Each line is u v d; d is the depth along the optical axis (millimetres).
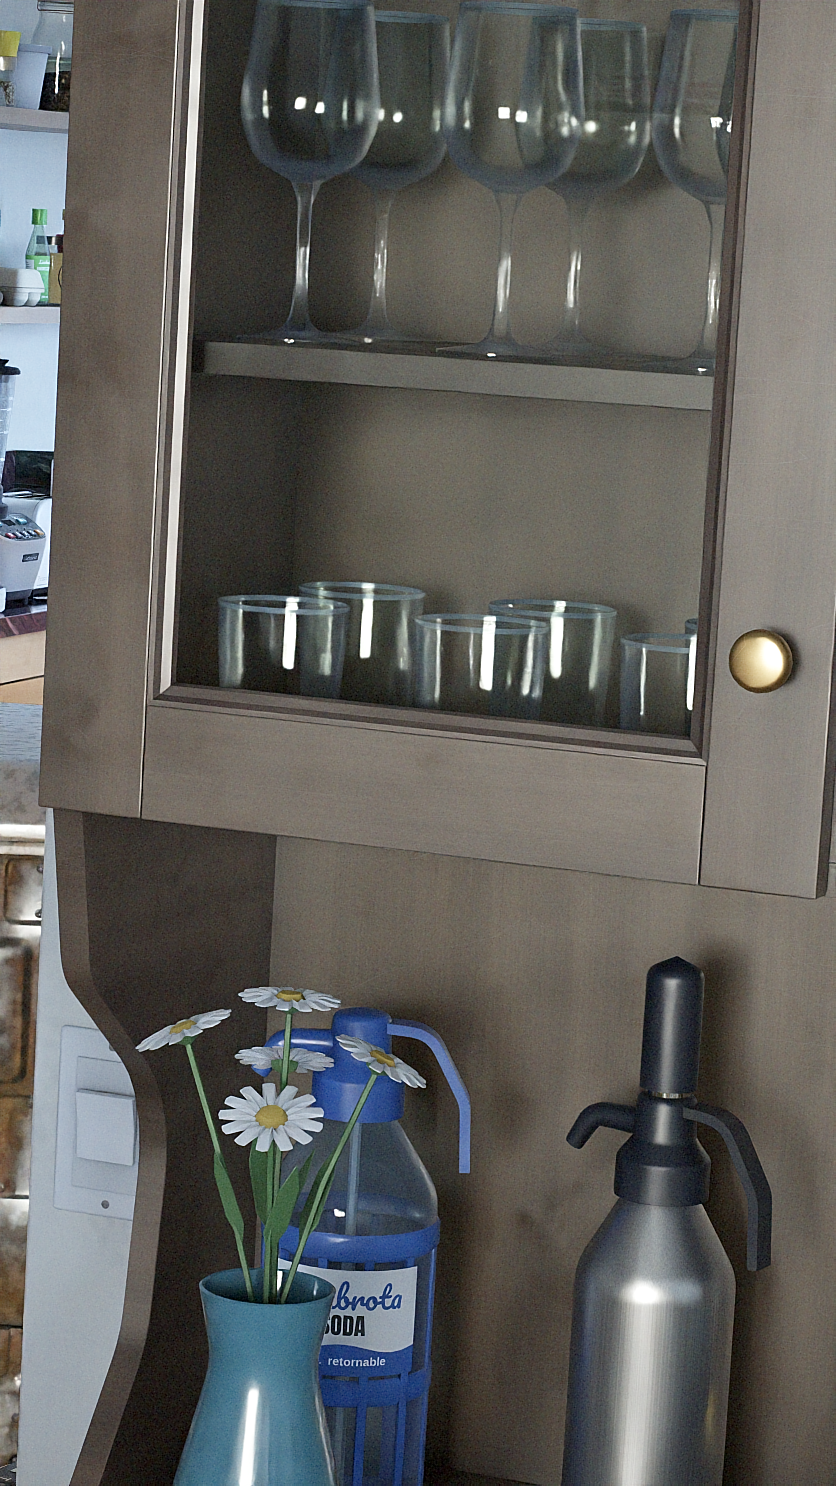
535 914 2290
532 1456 2327
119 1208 2423
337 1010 2344
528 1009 2298
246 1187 2358
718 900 2247
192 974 2249
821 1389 2255
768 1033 2244
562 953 2286
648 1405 2137
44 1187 2450
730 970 2249
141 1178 2247
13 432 7534
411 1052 2329
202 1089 1988
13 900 4714
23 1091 4742
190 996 2249
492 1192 2319
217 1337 1986
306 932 2346
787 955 2235
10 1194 4763
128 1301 2247
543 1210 2308
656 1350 2133
